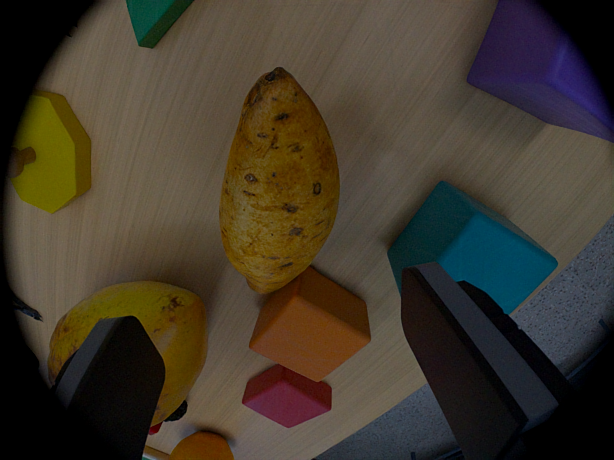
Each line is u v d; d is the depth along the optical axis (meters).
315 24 0.116
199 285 0.185
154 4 0.102
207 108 0.134
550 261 0.111
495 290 0.119
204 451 0.248
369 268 0.172
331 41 0.118
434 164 0.141
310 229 0.111
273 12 0.114
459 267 0.114
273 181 0.095
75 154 0.135
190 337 0.122
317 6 0.112
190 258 0.176
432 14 0.111
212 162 0.146
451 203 0.123
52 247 0.180
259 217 0.103
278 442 0.283
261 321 0.168
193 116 0.136
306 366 0.166
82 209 0.164
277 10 0.114
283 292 0.164
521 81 0.082
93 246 0.176
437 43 0.116
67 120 0.131
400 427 1.527
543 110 0.103
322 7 0.112
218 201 0.157
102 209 0.163
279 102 0.084
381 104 0.129
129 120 0.138
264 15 0.115
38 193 0.146
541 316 1.096
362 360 0.210
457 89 0.124
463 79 0.122
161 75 0.127
